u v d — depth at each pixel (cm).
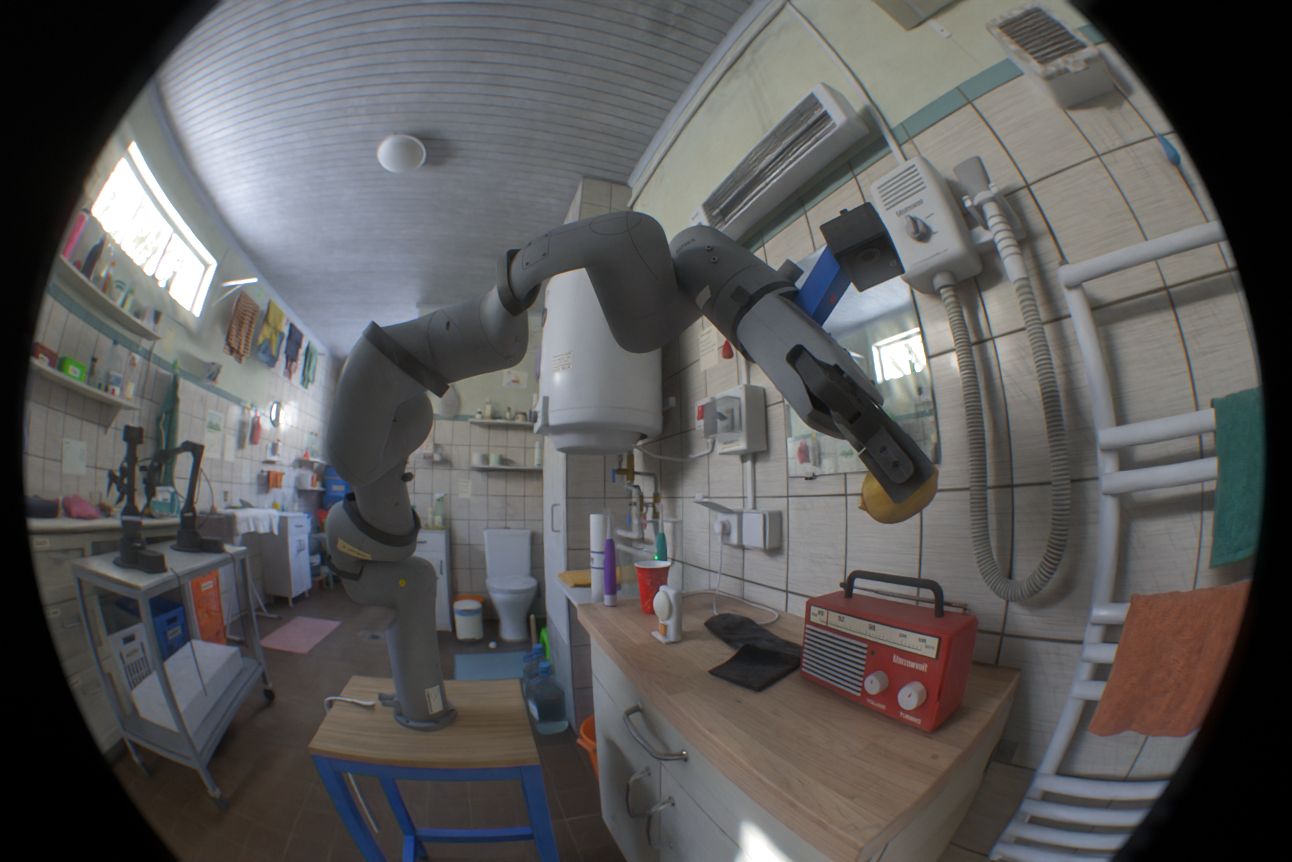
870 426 20.1
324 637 188.5
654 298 31.5
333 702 119.9
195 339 119.2
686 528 118.2
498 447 312.9
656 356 120.6
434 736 47.1
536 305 320.4
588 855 67.9
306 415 320.1
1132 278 14.2
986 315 38.1
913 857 18.0
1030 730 23.1
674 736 46.0
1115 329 18.9
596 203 169.6
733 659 51.1
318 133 92.3
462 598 281.6
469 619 237.7
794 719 34.2
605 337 109.9
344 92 76.9
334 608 250.9
